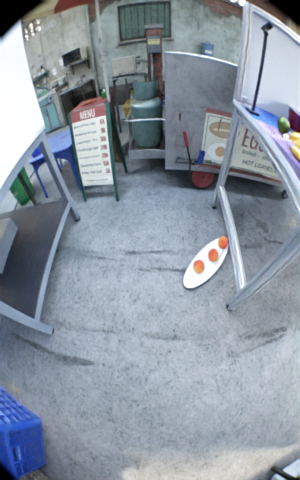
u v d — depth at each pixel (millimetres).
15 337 833
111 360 830
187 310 953
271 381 684
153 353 849
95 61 1880
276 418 544
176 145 1074
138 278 1055
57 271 1089
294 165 344
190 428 632
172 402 716
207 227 1216
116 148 1264
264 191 1423
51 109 2126
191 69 633
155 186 1432
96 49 1669
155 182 1457
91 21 1120
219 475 426
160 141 1340
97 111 883
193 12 1064
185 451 559
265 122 500
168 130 985
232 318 910
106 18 1145
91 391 737
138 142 1302
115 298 999
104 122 938
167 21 1289
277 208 1318
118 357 839
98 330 908
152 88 943
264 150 485
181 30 1431
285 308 890
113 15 1118
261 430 534
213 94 739
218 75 630
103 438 598
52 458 436
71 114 881
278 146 390
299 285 951
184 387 752
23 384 678
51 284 1042
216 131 943
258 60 402
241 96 592
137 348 863
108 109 875
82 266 1103
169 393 741
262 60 312
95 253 1147
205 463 497
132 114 1123
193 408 690
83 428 615
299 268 1017
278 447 408
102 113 894
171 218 1262
